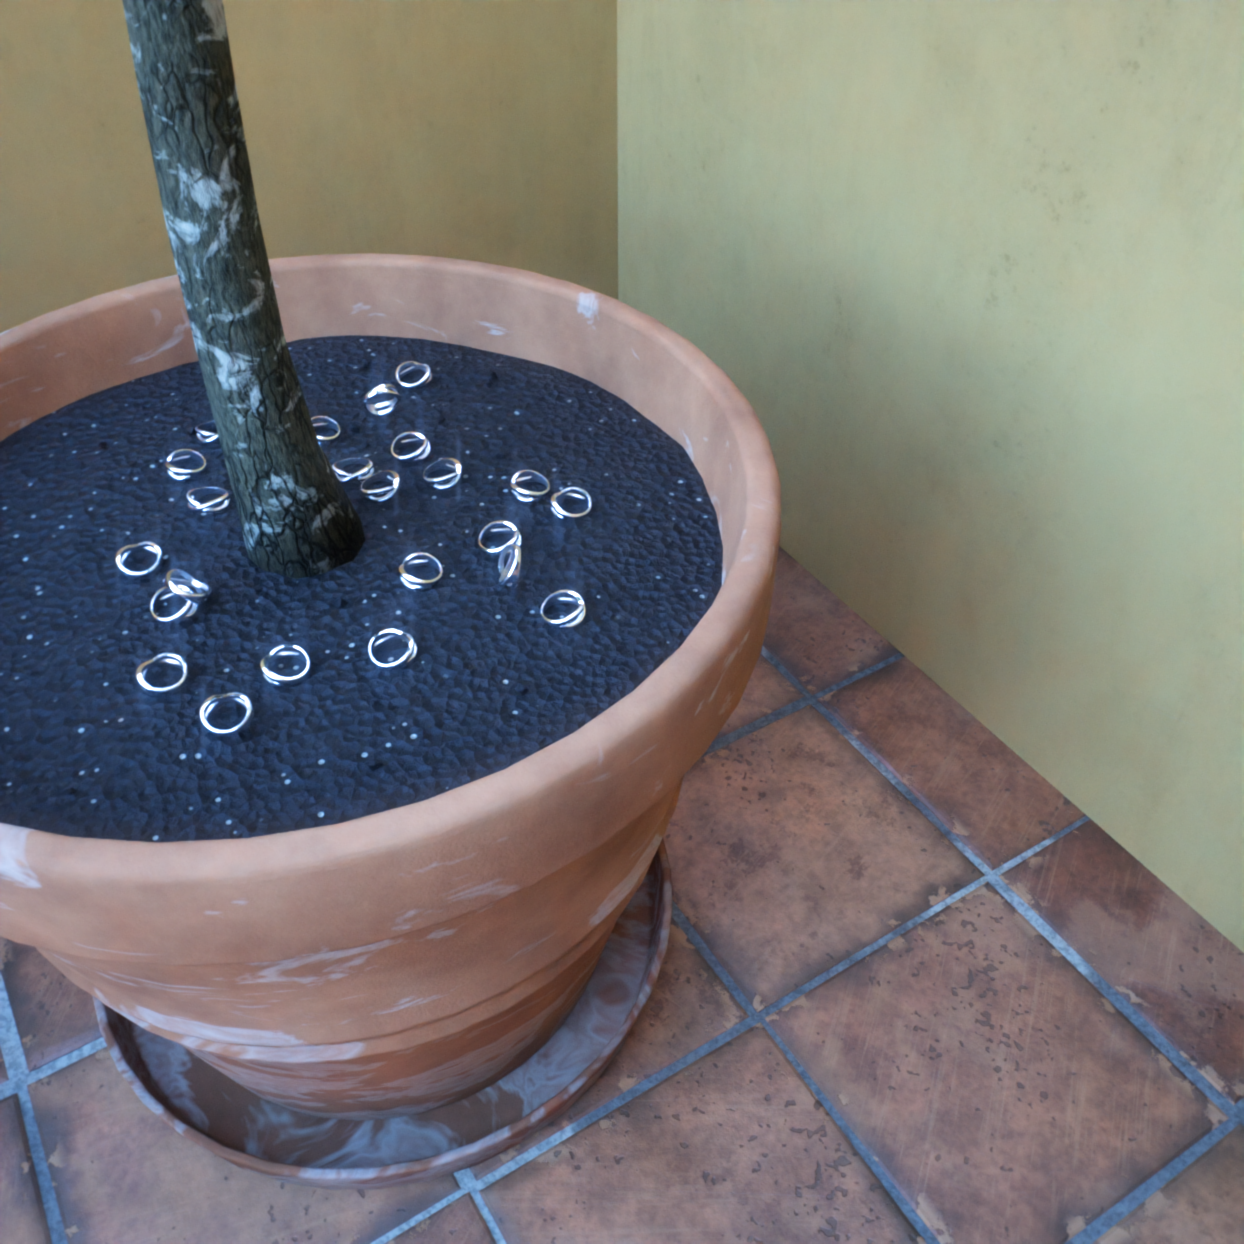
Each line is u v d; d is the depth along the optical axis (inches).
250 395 20.07
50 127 33.29
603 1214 26.71
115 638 21.16
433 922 17.50
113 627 21.41
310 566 22.38
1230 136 23.78
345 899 16.45
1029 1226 26.54
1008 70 27.71
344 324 29.03
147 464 25.05
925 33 29.39
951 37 28.76
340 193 38.85
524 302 27.86
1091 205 27.12
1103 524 30.28
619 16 40.28
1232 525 27.04
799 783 35.76
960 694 37.91
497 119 40.27
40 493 24.37
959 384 32.85
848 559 40.46
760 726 37.51
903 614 38.94
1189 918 32.35
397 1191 27.09
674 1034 29.87
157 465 25.07
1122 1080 29.02
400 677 20.49
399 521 23.78
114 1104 28.55
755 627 20.31
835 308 36.20
